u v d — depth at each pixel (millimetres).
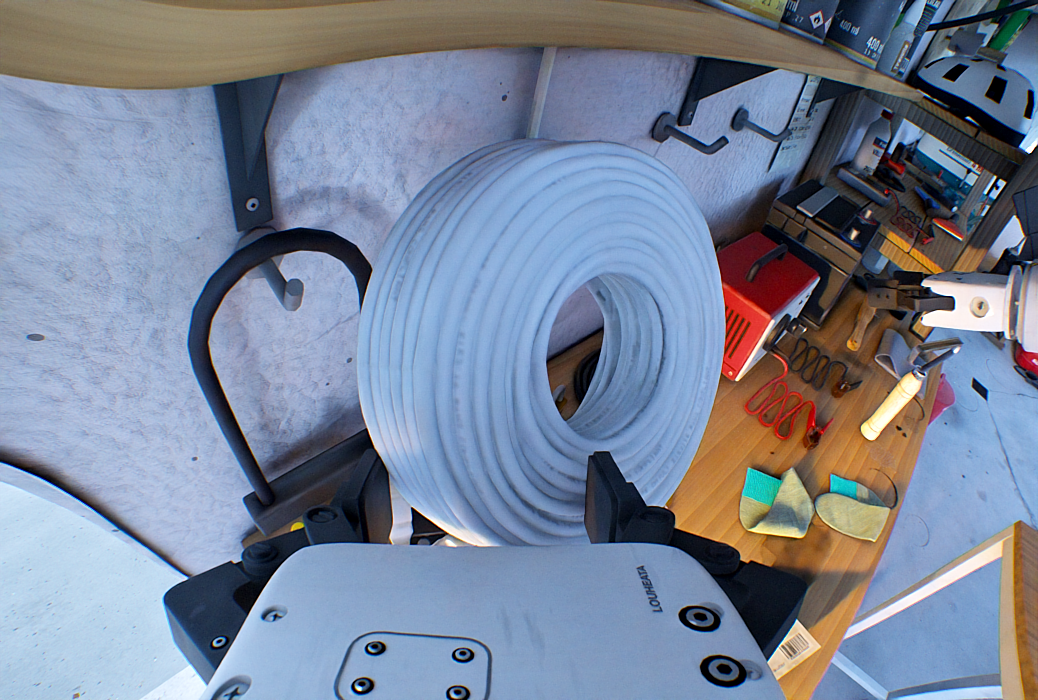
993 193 2895
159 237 203
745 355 649
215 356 275
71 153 160
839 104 880
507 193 147
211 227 225
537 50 324
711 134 600
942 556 1538
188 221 211
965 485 1850
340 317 348
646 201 186
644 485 213
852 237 753
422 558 99
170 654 844
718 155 650
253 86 165
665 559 106
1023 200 337
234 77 69
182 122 181
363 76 242
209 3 60
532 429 162
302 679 57
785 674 406
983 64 746
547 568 99
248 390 316
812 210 784
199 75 64
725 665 70
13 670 797
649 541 126
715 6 217
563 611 83
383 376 143
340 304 340
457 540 200
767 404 680
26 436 207
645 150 516
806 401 696
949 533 1628
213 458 316
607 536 149
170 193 196
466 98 309
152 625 871
